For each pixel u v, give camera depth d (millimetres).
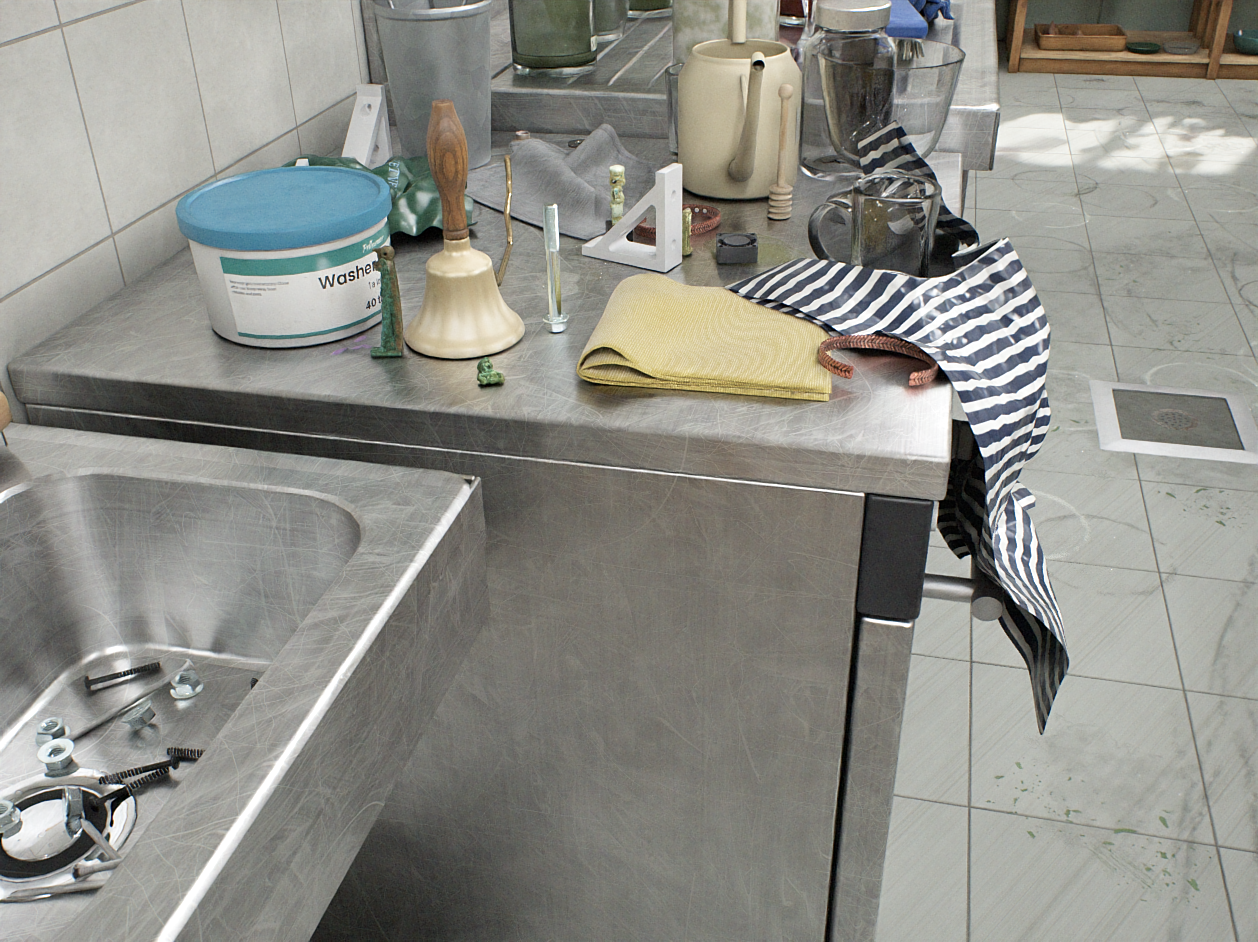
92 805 647
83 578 742
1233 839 1557
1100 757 1686
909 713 1770
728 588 779
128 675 744
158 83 957
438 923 1027
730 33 1165
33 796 662
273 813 500
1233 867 1520
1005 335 840
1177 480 2298
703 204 1077
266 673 557
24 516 710
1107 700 1784
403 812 965
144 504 723
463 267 809
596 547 787
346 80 1259
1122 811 1601
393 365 812
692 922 950
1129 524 2175
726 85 1033
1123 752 1693
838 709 807
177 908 444
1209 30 4957
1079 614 1958
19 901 602
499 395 771
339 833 570
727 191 1077
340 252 816
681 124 1084
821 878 891
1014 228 3472
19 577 711
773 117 1049
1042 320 859
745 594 778
